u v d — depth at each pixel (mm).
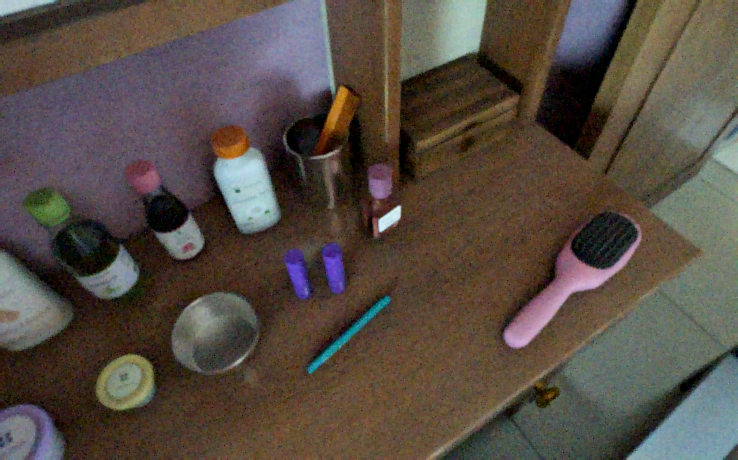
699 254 551
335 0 472
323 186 561
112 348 492
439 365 476
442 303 518
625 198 603
